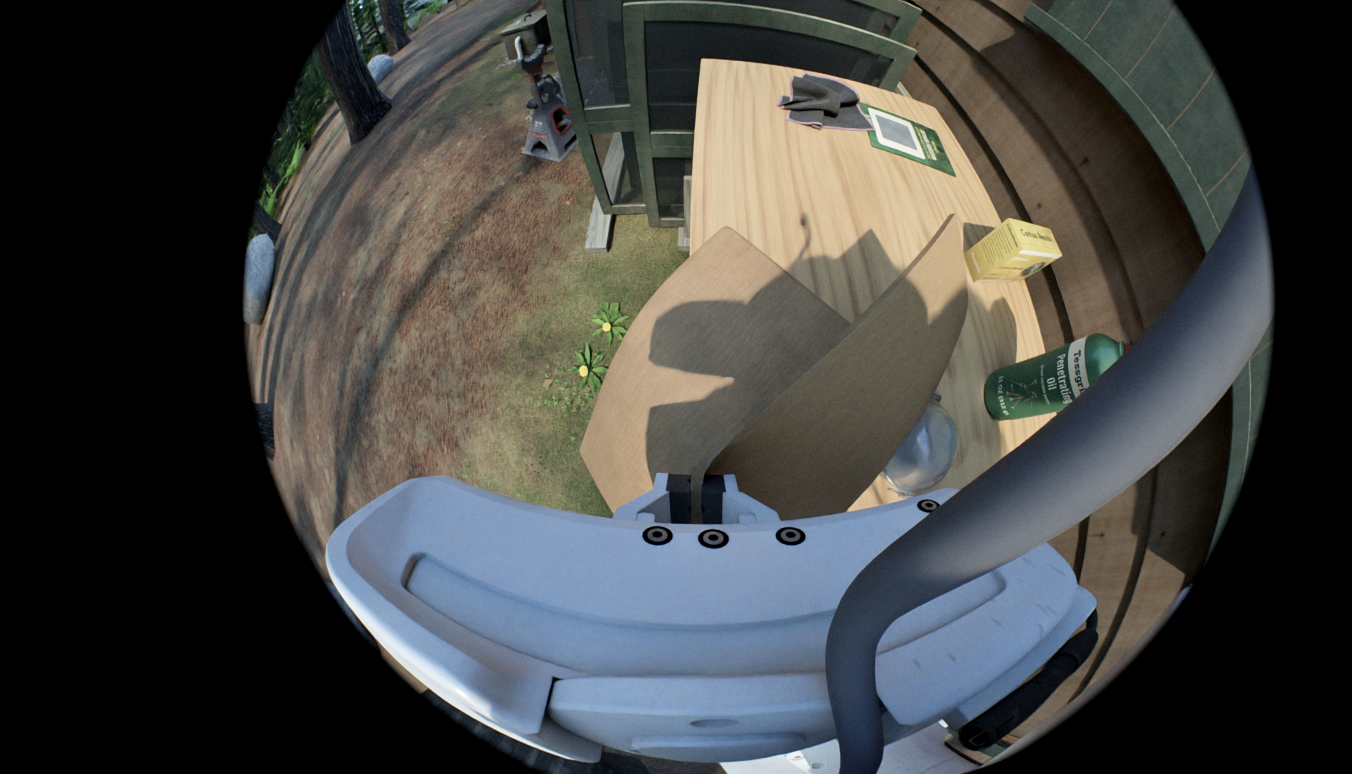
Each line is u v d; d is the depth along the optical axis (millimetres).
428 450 688
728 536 71
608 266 1128
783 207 350
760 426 122
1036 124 378
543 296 1032
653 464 244
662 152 820
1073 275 355
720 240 312
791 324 294
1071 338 365
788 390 122
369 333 725
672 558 60
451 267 971
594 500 822
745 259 309
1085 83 235
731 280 298
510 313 979
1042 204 405
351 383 594
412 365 779
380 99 1010
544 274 1063
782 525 78
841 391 138
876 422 160
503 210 1119
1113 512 194
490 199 1125
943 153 477
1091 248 316
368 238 854
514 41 1433
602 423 287
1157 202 171
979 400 309
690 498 109
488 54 1632
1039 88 336
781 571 58
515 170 1207
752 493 156
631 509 87
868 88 520
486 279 998
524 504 65
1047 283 417
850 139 429
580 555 53
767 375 272
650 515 86
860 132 443
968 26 440
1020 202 462
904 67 571
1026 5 263
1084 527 243
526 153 1251
